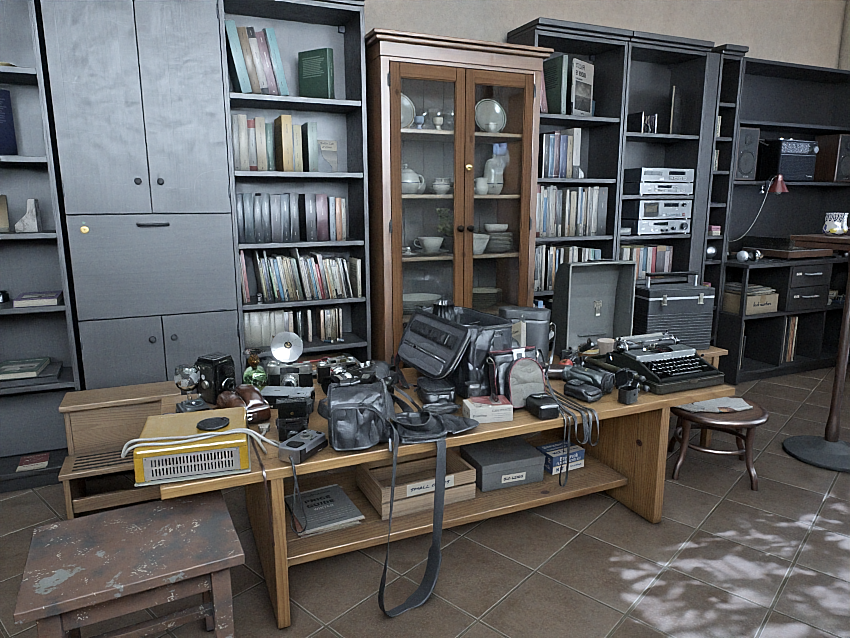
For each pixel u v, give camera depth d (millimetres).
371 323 3042
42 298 2377
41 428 2631
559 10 3370
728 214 3767
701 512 2281
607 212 3468
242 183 2829
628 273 2678
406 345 2304
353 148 2897
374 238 2891
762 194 4239
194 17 2373
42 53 2255
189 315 2564
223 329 2631
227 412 1701
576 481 2269
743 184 3787
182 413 1693
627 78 3278
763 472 2614
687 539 2101
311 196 2751
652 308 2682
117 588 1244
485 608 1747
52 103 2237
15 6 2372
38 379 2432
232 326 2645
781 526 2184
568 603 1769
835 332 4480
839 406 2721
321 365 2242
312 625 1678
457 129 2823
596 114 3490
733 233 4193
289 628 1667
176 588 1344
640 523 2204
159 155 2410
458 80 2781
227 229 2564
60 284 2603
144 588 1270
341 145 2985
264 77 2558
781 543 2076
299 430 1723
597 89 3465
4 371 2392
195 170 2473
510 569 1931
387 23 2998
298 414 1816
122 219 2398
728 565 1952
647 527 2177
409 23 3042
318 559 1985
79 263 2365
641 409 2054
